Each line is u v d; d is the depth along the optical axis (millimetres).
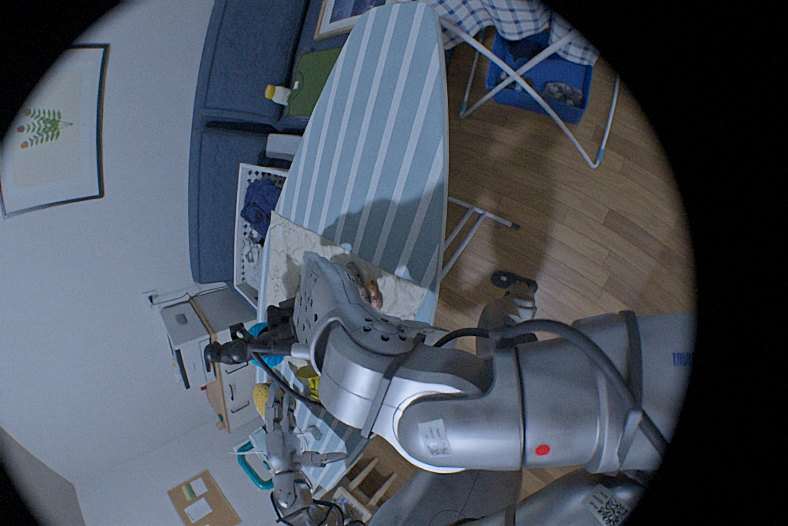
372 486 1960
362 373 107
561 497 62
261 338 330
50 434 941
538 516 64
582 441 53
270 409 417
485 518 93
